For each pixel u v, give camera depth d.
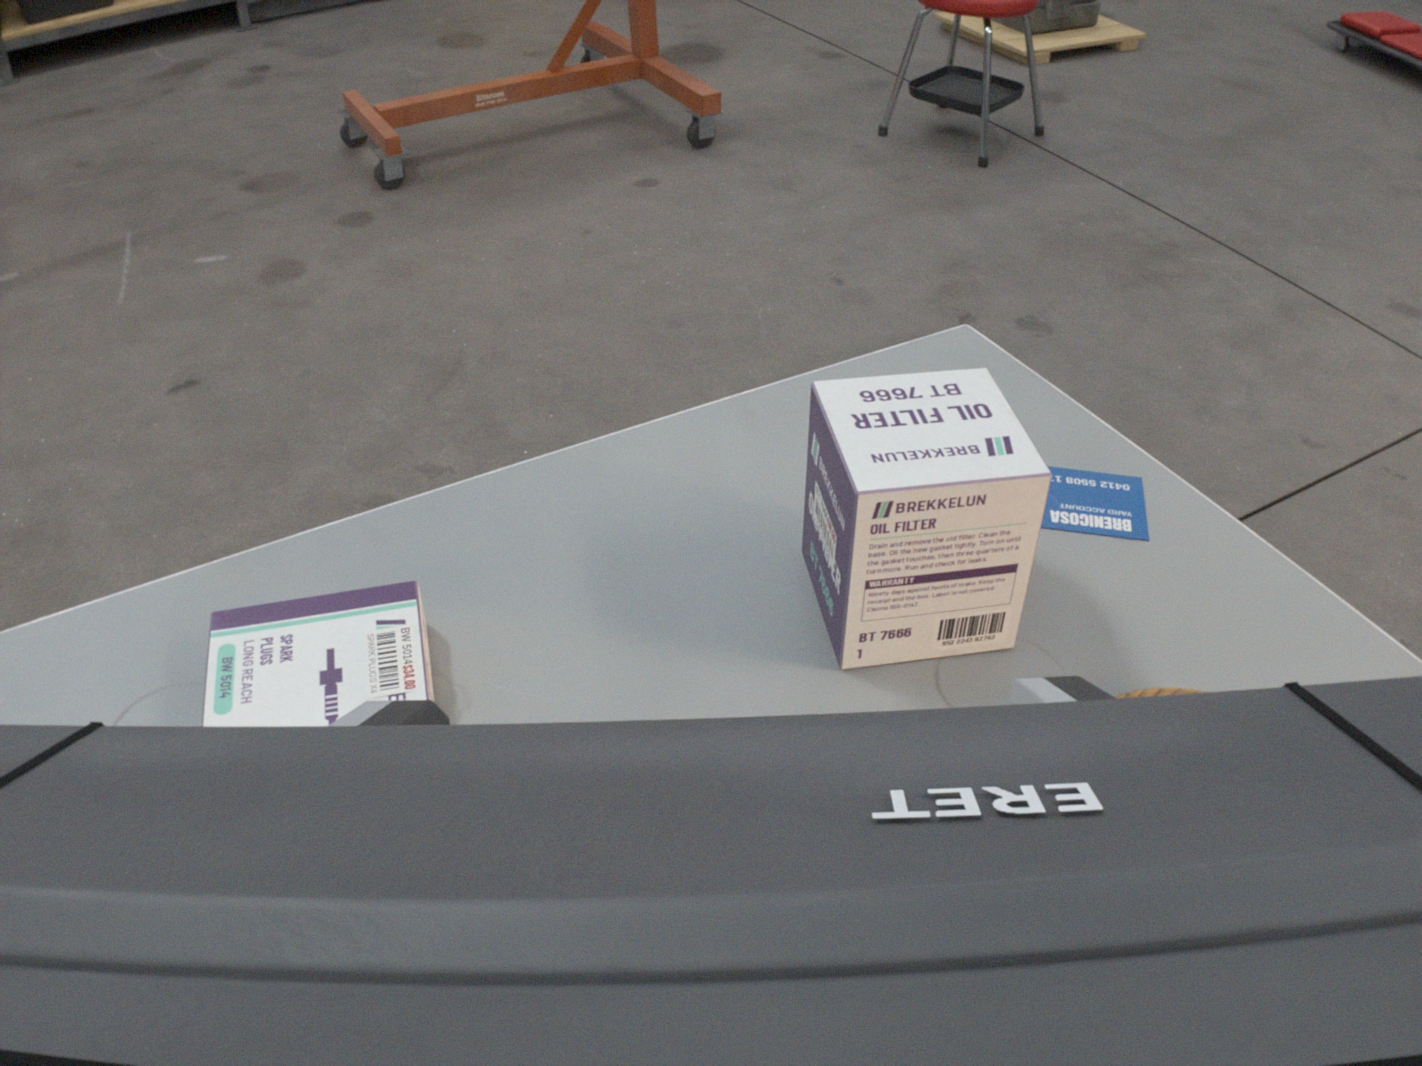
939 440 0.505
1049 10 4.042
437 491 0.640
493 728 0.066
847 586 0.508
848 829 0.051
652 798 0.056
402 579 0.585
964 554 0.506
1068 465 0.660
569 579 0.586
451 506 0.630
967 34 4.219
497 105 3.351
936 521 0.492
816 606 0.572
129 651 0.543
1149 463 0.662
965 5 3.080
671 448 0.670
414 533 0.612
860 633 0.525
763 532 0.614
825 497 0.532
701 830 0.052
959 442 0.504
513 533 0.613
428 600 0.573
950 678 0.535
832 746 0.062
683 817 0.053
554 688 0.530
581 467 0.657
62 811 0.054
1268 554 0.600
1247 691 0.066
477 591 0.579
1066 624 0.562
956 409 0.523
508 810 0.055
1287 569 0.591
